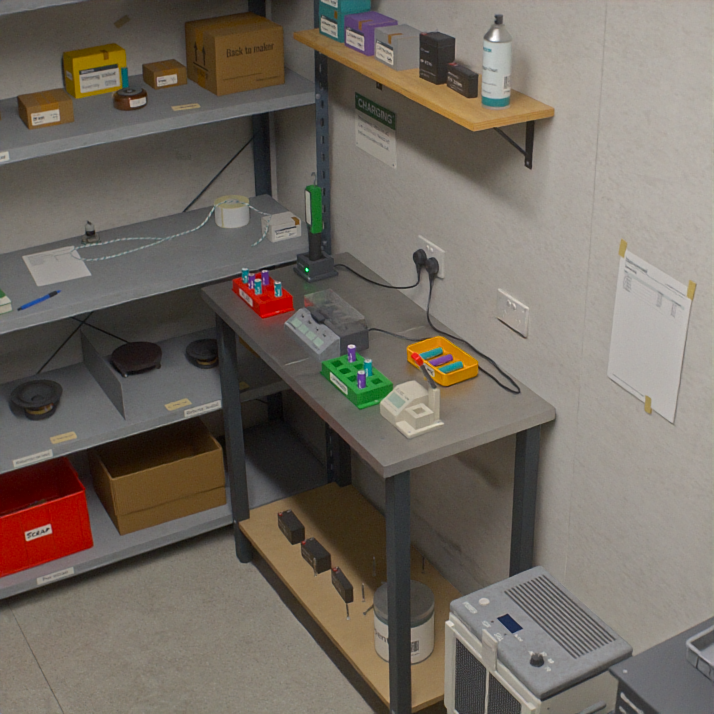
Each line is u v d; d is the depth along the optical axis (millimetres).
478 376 2937
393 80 2712
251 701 3192
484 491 3225
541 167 2674
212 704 3173
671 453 2539
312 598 3332
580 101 2507
